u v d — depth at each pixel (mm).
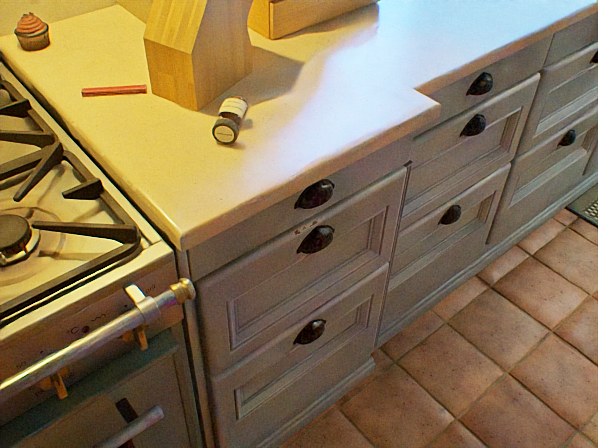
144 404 945
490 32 1288
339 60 1184
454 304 1883
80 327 802
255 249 1010
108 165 939
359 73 1148
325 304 1276
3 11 1212
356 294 1332
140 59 1170
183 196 875
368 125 1019
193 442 1114
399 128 1029
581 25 1485
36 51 1185
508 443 1549
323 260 1191
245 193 882
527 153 1692
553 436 1565
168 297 792
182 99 1038
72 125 1011
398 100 1080
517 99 1450
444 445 1541
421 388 1660
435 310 1863
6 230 832
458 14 1352
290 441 1541
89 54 1180
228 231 933
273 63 1169
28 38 1164
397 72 1154
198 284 954
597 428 1584
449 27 1302
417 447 1536
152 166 925
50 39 1223
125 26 1273
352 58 1191
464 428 1577
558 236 2118
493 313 1860
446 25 1309
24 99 1048
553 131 1721
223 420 1241
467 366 1717
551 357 1745
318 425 1574
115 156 941
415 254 1598
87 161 982
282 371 1340
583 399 1647
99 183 894
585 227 2155
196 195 877
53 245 849
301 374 1380
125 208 900
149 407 959
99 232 823
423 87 1130
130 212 894
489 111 1387
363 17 1330
